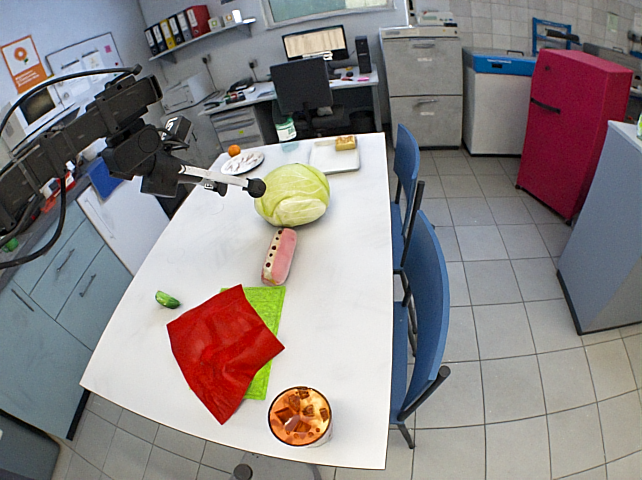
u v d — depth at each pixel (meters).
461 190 1.970
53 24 1.192
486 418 0.927
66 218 1.246
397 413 0.674
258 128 2.312
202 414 0.497
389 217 0.802
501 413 0.919
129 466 0.984
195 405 0.513
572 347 0.990
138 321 0.706
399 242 1.111
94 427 1.144
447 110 2.102
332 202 0.902
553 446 0.727
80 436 1.095
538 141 1.463
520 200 1.769
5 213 0.159
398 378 0.745
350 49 2.314
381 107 2.687
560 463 0.662
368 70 2.057
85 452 1.022
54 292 1.146
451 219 1.783
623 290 0.733
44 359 1.010
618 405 0.695
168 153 0.421
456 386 1.068
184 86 2.328
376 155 1.063
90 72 0.266
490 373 1.060
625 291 0.734
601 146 1.150
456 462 0.837
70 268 1.267
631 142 0.588
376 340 0.554
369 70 2.056
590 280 0.940
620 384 0.752
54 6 1.128
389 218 0.799
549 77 1.148
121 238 1.672
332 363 0.538
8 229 0.164
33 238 1.017
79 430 1.124
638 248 0.614
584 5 1.300
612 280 0.774
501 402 0.953
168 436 1.109
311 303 0.651
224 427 0.473
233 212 0.978
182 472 0.971
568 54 1.019
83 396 1.256
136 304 0.755
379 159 1.037
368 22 2.095
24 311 0.942
